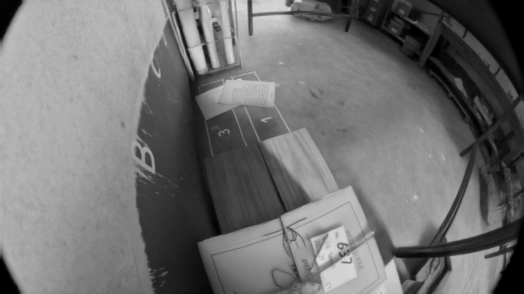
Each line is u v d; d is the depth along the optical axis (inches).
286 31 52.06
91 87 4.55
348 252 8.47
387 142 27.19
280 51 43.07
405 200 21.06
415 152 25.81
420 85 39.97
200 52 31.46
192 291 7.42
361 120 29.91
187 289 7.07
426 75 45.96
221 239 9.34
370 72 39.73
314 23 59.79
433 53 45.57
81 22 2.90
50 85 2.07
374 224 19.85
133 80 9.01
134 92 9.03
